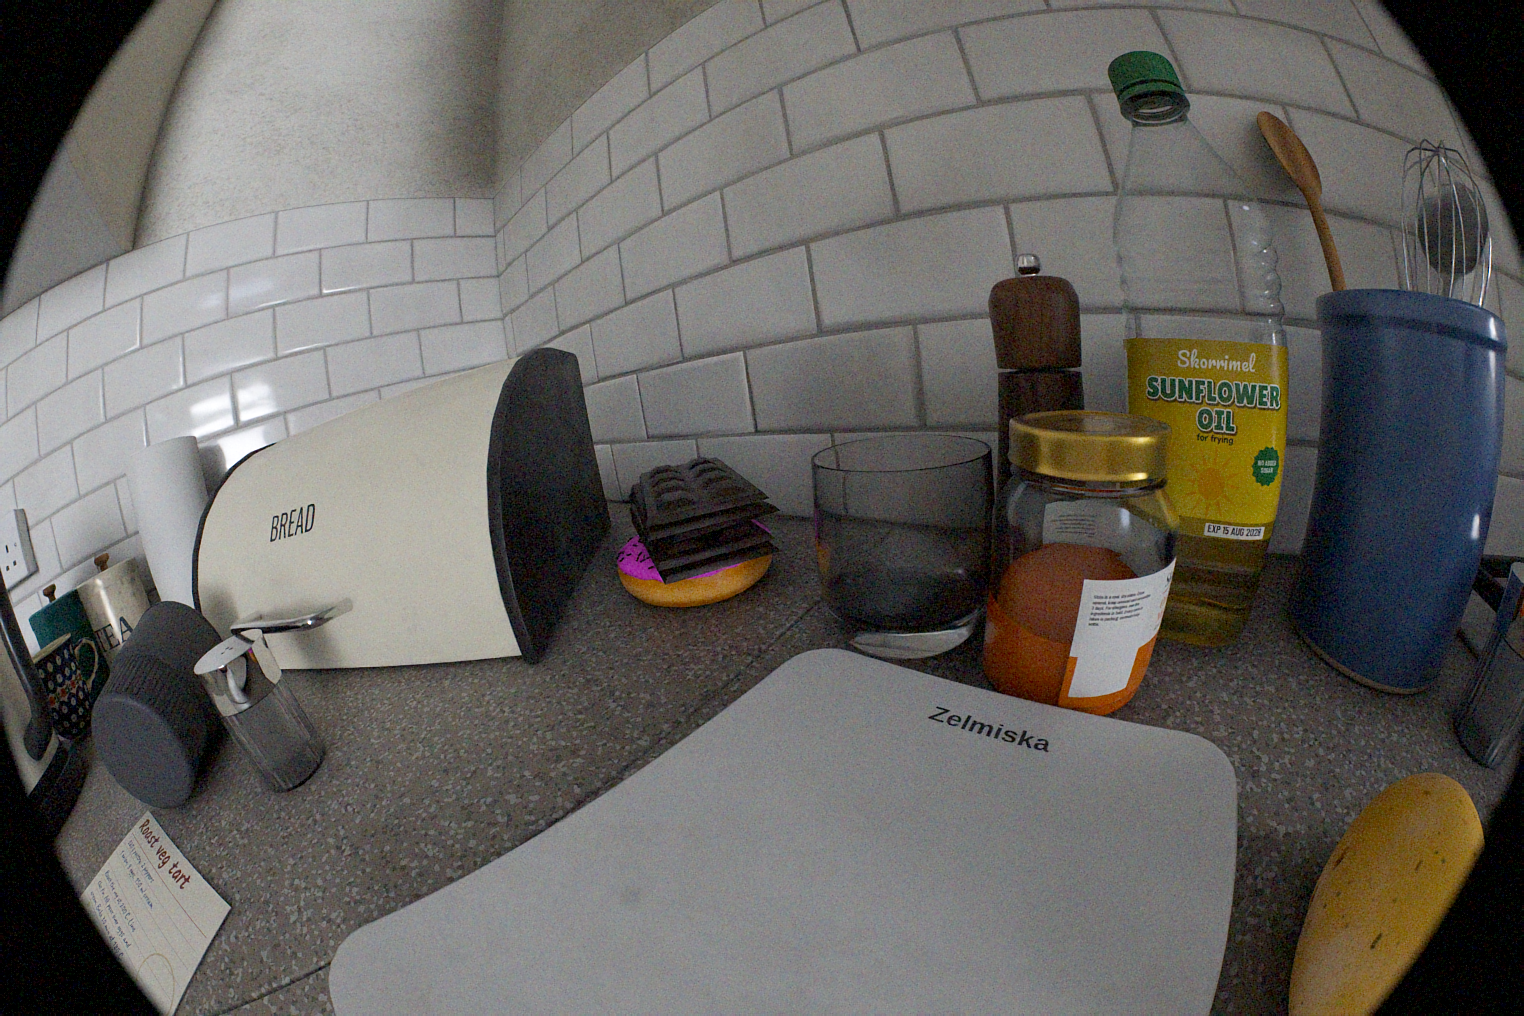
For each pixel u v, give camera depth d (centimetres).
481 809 11.9
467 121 47.7
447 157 47.4
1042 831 7.9
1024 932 5.5
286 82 18.2
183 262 17.1
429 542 20.6
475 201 53.6
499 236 57.0
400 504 20.9
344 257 38.9
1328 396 8.9
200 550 17.7
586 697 18.8
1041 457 12.0
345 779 11.8
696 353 40.6
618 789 11.5
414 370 51.7
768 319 35.1
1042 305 16.6
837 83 24.2
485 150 52.4
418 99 38.9
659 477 28.7
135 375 14.4
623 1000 5.1
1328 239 7.5
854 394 32.9
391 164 40.2
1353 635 7.1
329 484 21.0
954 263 25.4
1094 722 10.7
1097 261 20.0
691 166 33.9
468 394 25.0
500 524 20.9
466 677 20.5
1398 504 5.0
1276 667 10.2
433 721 16.7
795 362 35.0
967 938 5.8
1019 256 17.8
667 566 21.8
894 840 8.9
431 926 5.8
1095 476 10.7
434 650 20.9
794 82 25.8
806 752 12.5
